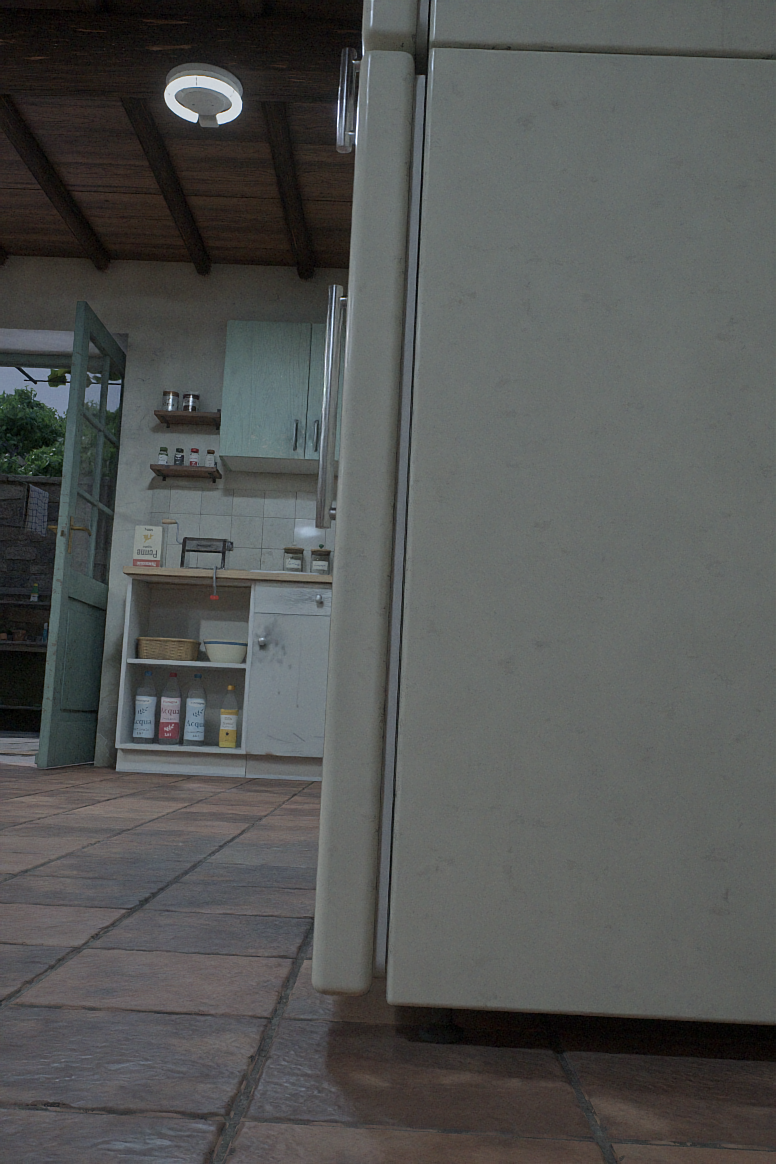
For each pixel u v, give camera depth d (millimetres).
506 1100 797
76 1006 995
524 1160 689
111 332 5286
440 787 927
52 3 3406
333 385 1483
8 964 1139
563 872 916
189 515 5158
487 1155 694
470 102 1003
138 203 4723
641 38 1009
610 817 922
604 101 1002
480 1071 860
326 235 4949
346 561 952
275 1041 915
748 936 908
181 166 4391
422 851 920
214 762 4673
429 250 986
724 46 1007
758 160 993
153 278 5316
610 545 950
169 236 5037
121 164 4397
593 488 957
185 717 5022
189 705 4791
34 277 5327
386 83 1007
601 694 934
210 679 5042
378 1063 868
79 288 5315
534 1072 864
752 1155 715
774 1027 1032
